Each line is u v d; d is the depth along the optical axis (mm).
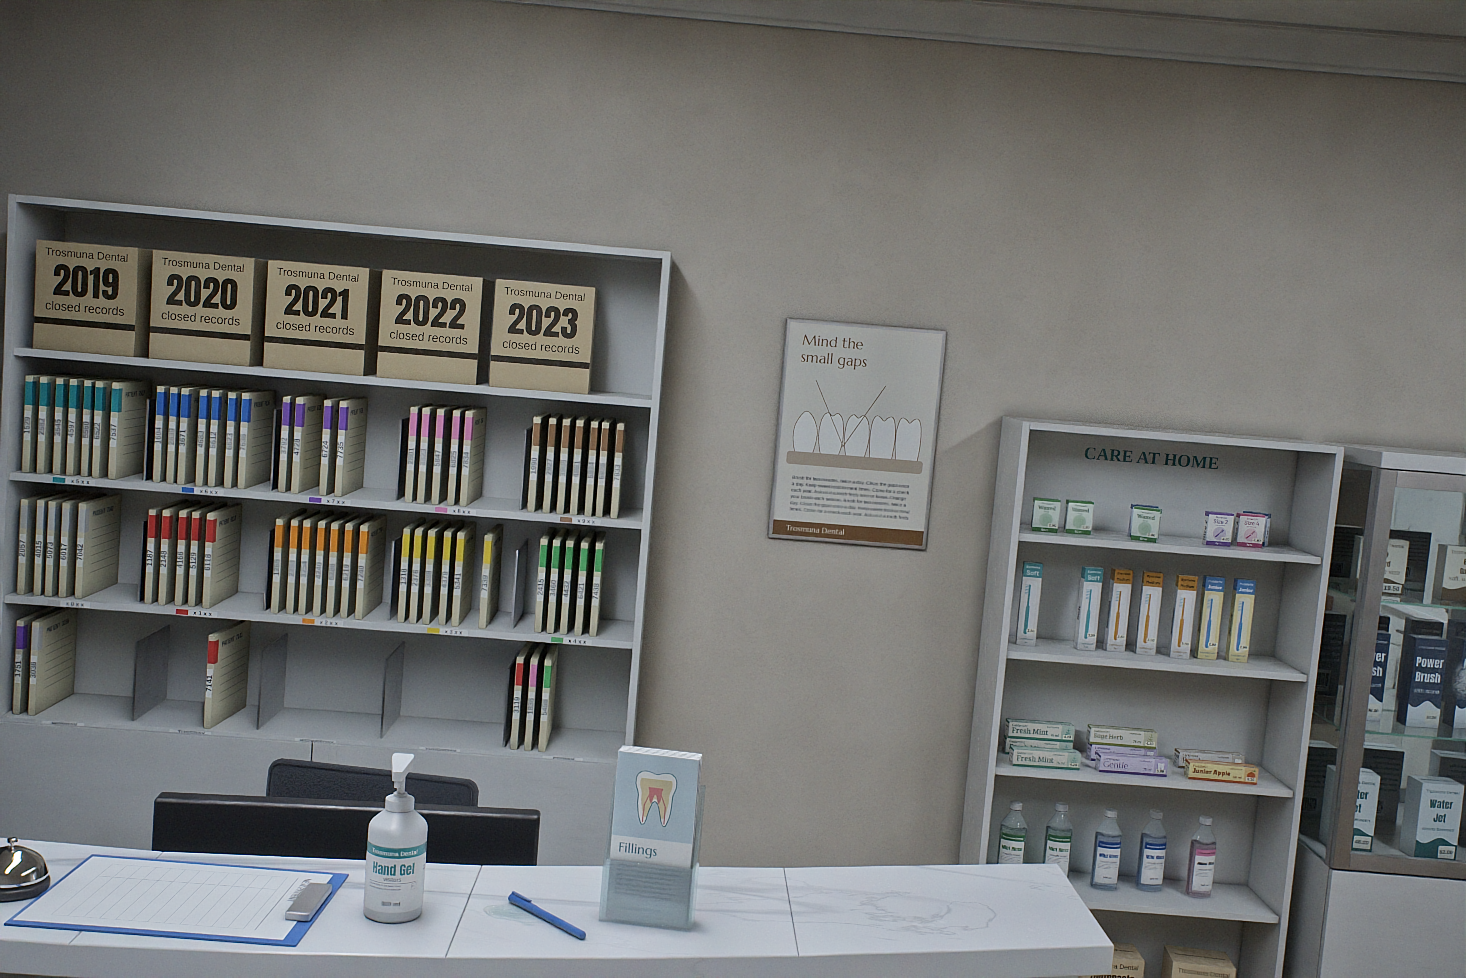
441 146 4043
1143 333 4133
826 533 4155
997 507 4114
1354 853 3921
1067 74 4060
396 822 1827
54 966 1717
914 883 2116
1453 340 4153
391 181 4050
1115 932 4279
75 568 3906
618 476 3857
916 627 4200
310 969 1736
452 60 4022
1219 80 4070
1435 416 4172
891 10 4007
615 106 4043
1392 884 3925
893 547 4176
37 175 4029
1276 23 3968
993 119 4067
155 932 1750
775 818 4245
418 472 3920
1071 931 1989
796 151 4064
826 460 4135
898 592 4189
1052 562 4171
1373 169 4102
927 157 4073
